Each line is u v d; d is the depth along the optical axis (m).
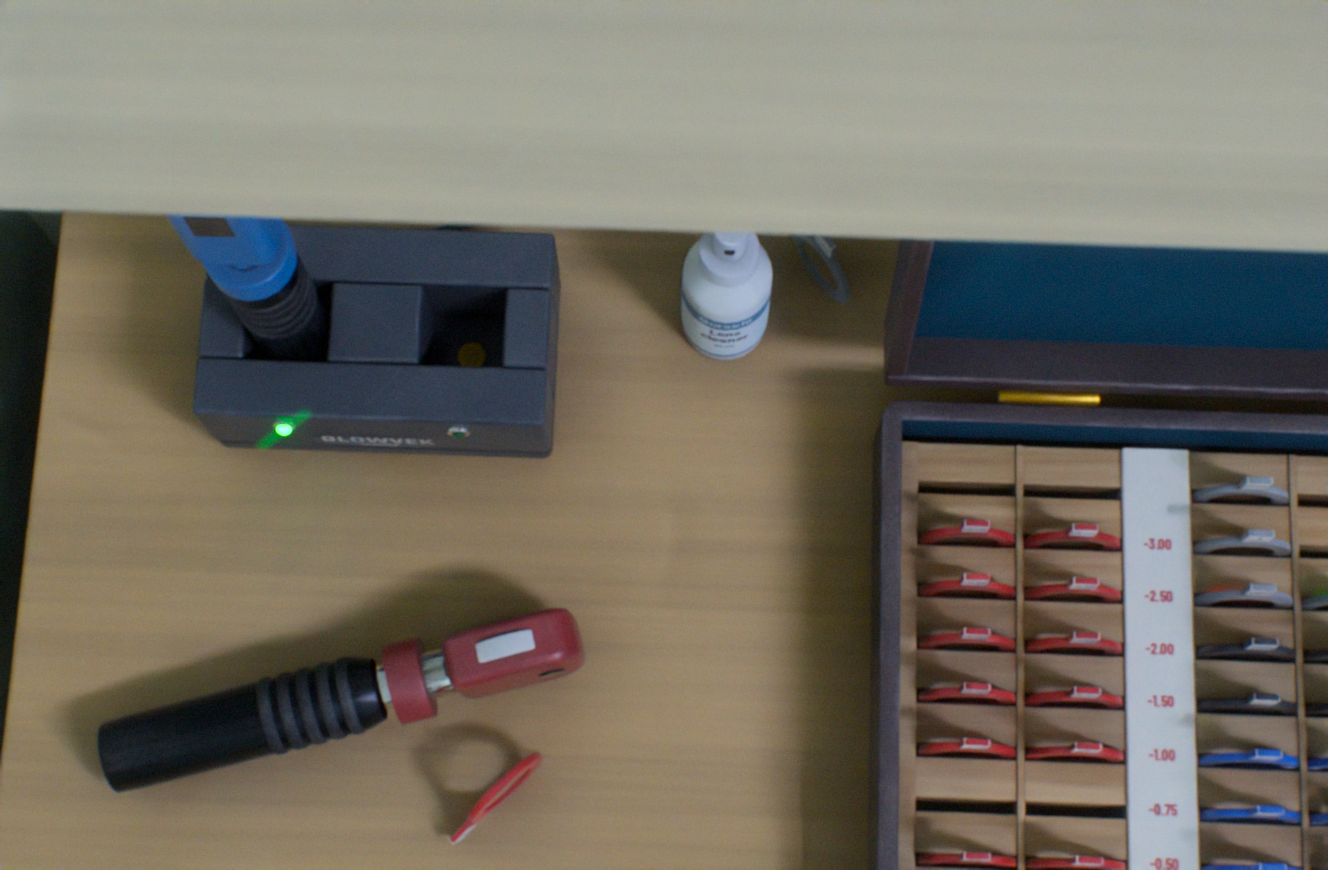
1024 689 0.854
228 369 0.858
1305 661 0.858
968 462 0.877
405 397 0.854
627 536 0.902
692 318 0.883
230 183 0.244
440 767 0.879
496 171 0.237
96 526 0.906
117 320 0.929
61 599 0.898
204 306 0.865
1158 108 0.214
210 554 0.902
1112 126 0.218
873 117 0.219
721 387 0.918
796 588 0.895
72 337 0.927
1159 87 0.209
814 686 0.885
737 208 0.245
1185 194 0.236
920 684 0.855
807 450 0.910
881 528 0.855
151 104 0.223
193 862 0.871
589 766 0.878
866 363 0.919
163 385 0.921
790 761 0.878
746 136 0.225
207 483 0.910
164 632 0.894
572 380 0.919
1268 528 0.869
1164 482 0.872
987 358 0.862
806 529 0.902
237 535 0.904
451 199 0.246
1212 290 0.823
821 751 0.878
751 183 0.237
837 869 0.867
